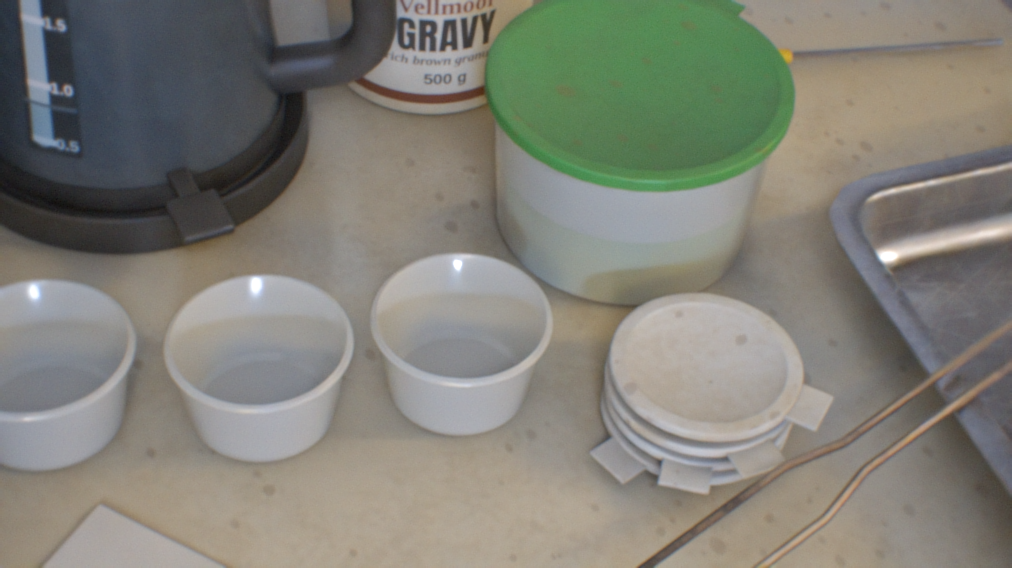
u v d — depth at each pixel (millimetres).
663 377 769
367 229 881
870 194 858
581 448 786
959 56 1008
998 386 824
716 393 764
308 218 885
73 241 852
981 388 766
